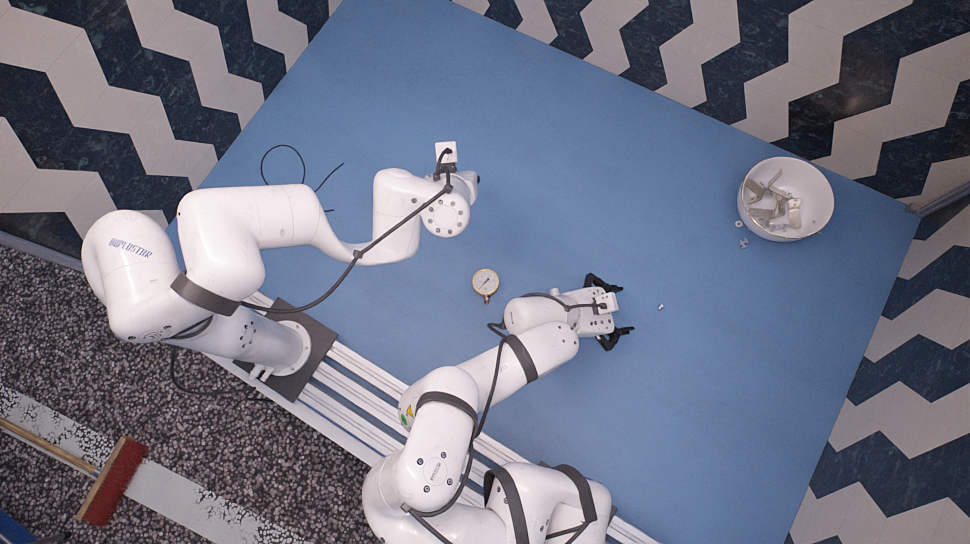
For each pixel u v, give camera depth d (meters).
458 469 0.675
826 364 1.164
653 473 1.127
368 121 1.410
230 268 0.611
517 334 0.971
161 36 1.099
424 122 1.398
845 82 1.054
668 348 1.196
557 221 1.297
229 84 1.315
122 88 1.080
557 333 0.893
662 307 1.213
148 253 0.648
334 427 1.201
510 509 0.731
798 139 1.254
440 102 1.411
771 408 1.147
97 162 1.111
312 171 1.380
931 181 1.154
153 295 0.626
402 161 1.371
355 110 1.422
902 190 1.220
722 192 1.289
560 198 1.313
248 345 0.958
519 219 1.305
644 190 1.304
